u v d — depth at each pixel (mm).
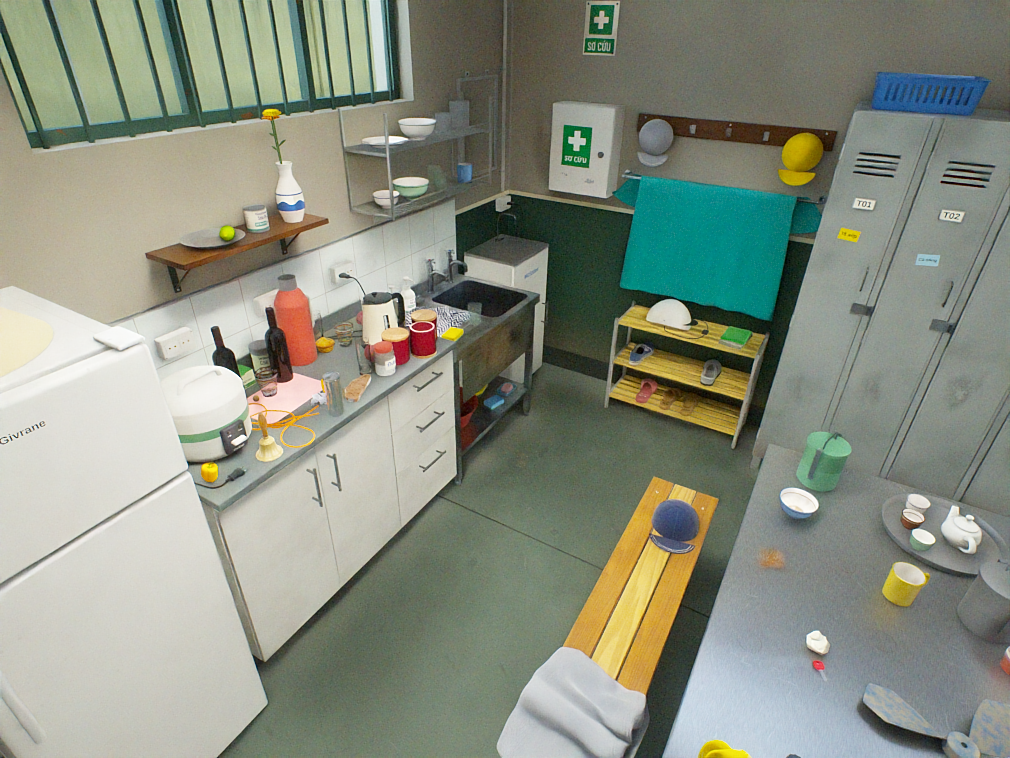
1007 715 1310
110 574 1373
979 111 2330
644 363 3496
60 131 1655
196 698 1719
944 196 2244
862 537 1792
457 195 3246
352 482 2249
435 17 2710
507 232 3842
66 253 1679
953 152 2174
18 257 1583
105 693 1450
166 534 1475
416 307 2961
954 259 2314
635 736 1542
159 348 1972
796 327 2737
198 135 1912
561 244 3687
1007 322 2316
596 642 1804
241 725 1926
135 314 1888
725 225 3022
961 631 1517
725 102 2880
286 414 2082
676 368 3457
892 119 2222
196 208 1975
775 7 2617
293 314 2257
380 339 2461
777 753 1254
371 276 2813
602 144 3129
